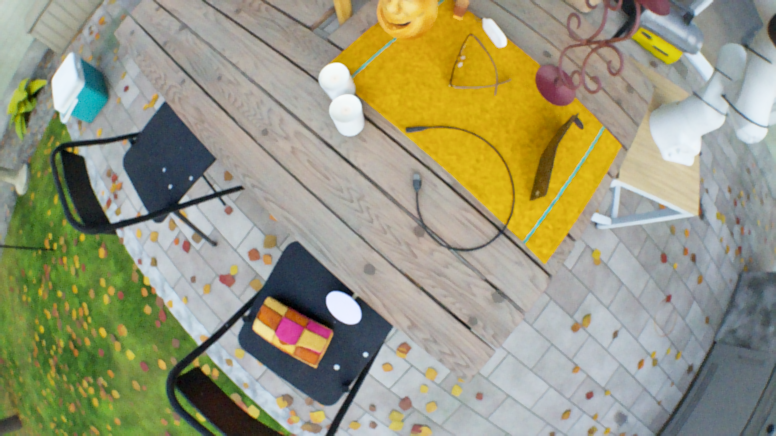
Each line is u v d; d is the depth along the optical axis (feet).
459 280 1.818
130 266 4.268
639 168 2.284
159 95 4.616
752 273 3.603
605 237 4.200
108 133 4.572
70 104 3.799
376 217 1.868
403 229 1.858
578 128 1.902
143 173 2.891
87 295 4.209
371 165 1.904
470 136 1.902
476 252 1.835
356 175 1.899
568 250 1.824
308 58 2.002
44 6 3.342
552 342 4.040
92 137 4.582
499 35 1.876
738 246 4.084
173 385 1.703
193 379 1.943
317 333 2.510
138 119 4.575
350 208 1.877
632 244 4.175
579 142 1.891
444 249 1.841
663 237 4.171
